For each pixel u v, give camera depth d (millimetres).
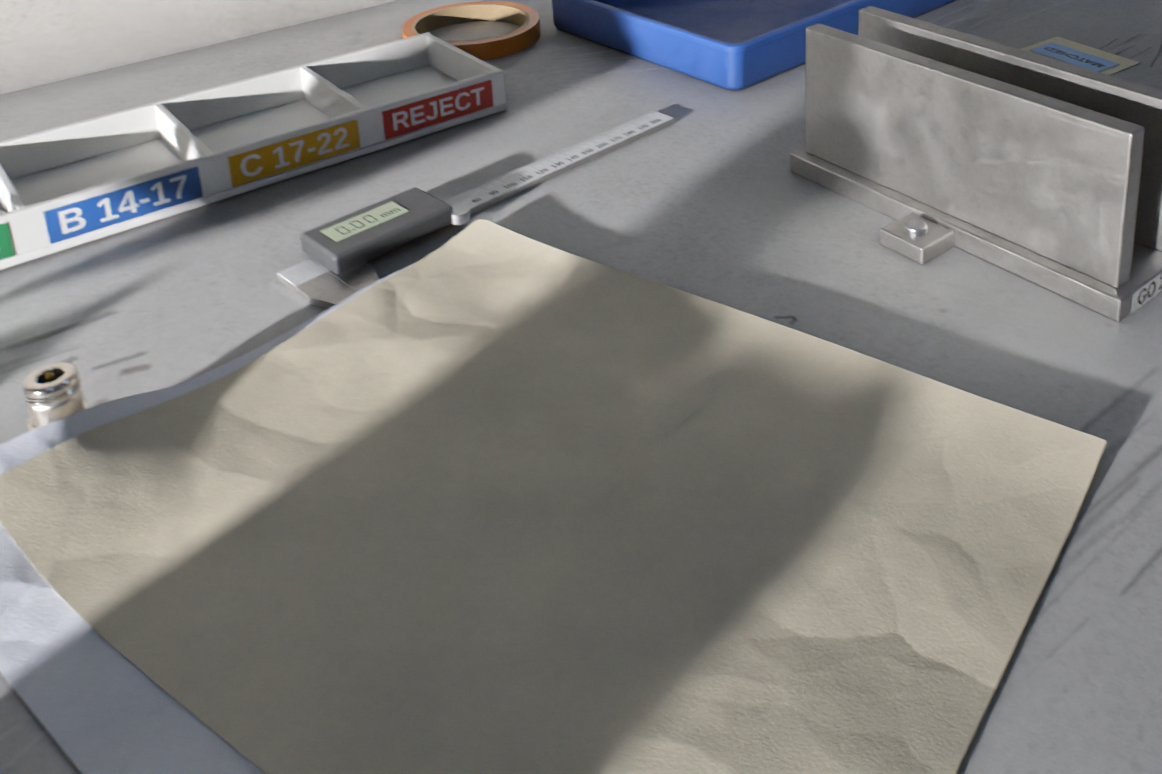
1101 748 270
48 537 333
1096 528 336
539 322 443
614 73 699
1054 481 351
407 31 749
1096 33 746
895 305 450
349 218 503
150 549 335
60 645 305
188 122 618
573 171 572
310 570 327
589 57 727
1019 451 363
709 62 671
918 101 497
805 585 317
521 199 544
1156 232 464
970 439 370
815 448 370
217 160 543
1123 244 434
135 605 316
